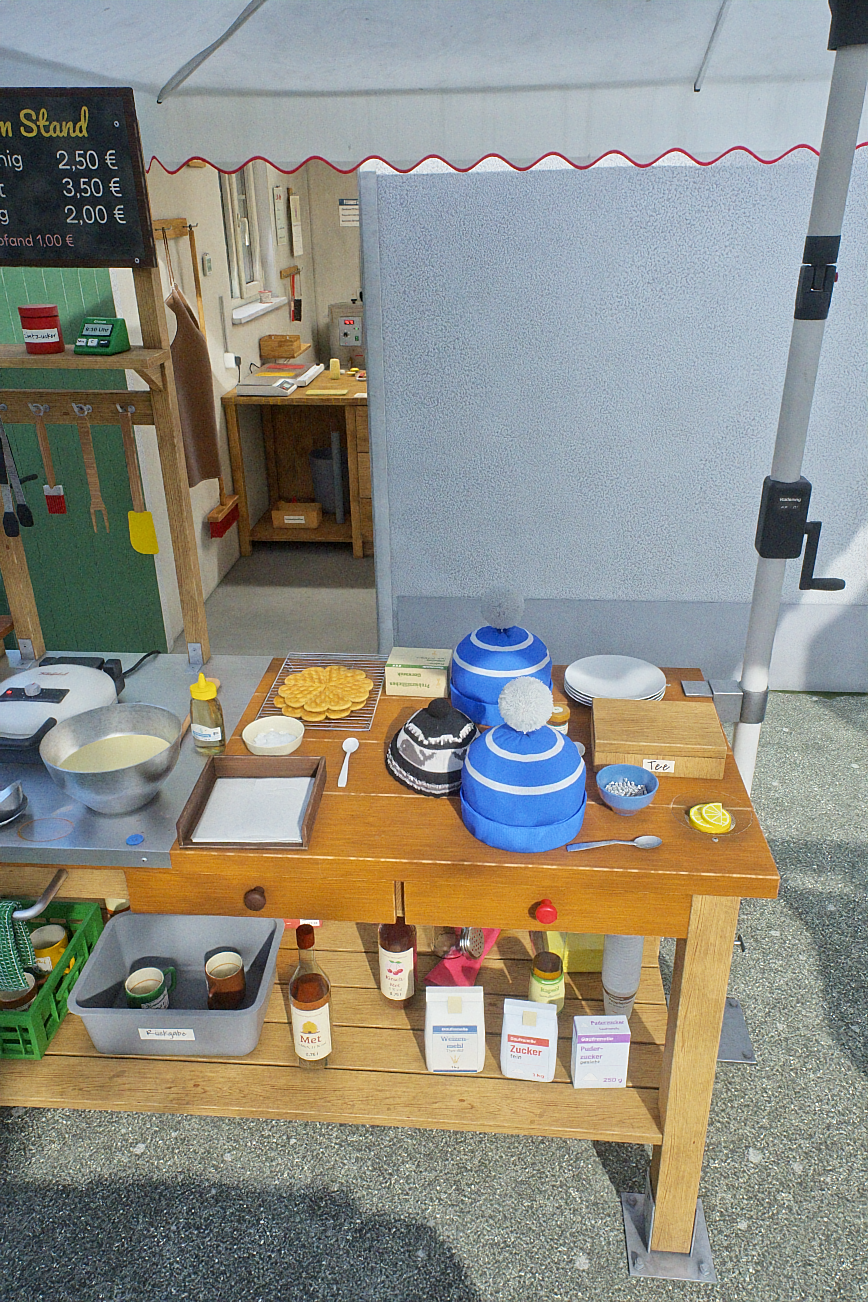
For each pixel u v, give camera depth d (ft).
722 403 10.615
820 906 8.434
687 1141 5.306
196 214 14.212
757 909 8.402
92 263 5.332
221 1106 5.532
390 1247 5.787
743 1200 6.033
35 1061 5.846
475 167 9.813
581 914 4.706
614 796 4.689
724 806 4.884
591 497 11.190
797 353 5.049
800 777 10.263
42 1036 5.812
